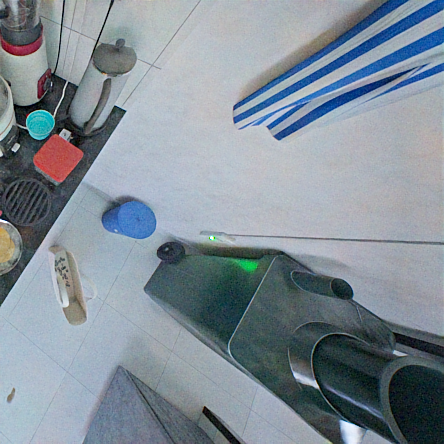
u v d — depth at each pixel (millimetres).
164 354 1093
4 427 1030
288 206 542
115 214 1061
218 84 398
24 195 510
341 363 489
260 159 477
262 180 522
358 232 485
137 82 494
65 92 620
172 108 502
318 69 261
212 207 744
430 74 225
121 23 405
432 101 267
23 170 549
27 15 370
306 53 297
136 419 796
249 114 340
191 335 1113
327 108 275
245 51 335
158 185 837
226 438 888
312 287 601
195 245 1130
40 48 449
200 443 803
